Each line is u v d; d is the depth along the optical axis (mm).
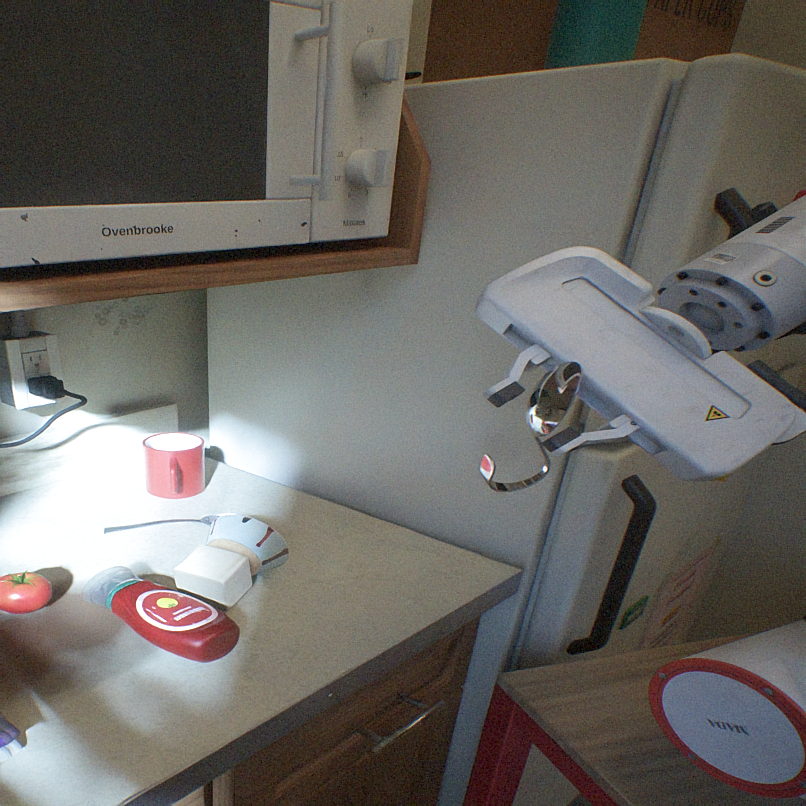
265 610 763
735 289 441
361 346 920
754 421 438
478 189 740
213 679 658
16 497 1043
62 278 552
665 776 632
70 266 631
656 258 651
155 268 610
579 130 656
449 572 833
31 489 1069
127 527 940
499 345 788
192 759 567
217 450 1213
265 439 1117
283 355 1023
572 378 431
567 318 464
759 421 437
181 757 569
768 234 446
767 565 1321
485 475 499
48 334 970
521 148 696
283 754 712
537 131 681
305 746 723
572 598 849
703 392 447
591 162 659
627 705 718
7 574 765
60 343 1028
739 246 450
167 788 553
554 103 662
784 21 1035
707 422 441
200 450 1007
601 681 752
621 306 463
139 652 697
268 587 806
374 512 1013
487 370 810
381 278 862
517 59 875
